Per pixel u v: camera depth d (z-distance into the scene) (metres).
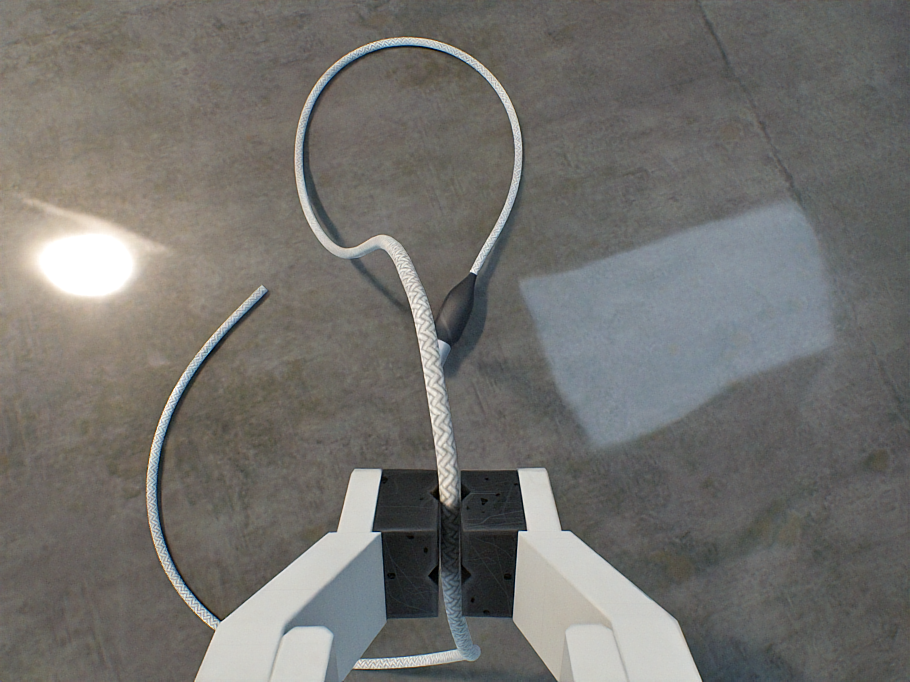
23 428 0.228
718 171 0.272
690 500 0.242
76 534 0.223
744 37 0.287
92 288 0.241
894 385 0.258
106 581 0.220
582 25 0.282
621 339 0.253
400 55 0.271
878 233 0.272
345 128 0.262
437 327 0.236
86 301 0.239
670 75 0.280
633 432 0.246
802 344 0.259
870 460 0.251
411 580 0.091
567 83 0.275
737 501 0.243
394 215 0.256
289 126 0.261
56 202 0.246
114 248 0.244
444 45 0.270
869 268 0.268
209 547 0.225
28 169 0.248
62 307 0.238
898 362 0.260
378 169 0.260
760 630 0.234
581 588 0.076
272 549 0.227
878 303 0.265
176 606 0.220
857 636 0.237
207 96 0.260
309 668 0.065
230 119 0.259
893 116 0.285
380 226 0.255
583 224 0.262
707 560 0.238
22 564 0.219
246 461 0.232
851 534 0.244
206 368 0.238
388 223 0.255
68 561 0.221
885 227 0.273
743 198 0.270
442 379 0.098
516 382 0.246
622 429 0.246
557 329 0.252
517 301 0.253
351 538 0.085
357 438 0.237
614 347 0.252
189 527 0.226
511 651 0.226
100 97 0.257
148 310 0.241
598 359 0.251
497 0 0.281
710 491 0.243
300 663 0.066
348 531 0.086
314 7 0.273
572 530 0.236
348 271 0.250
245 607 0.073
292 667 0.065
